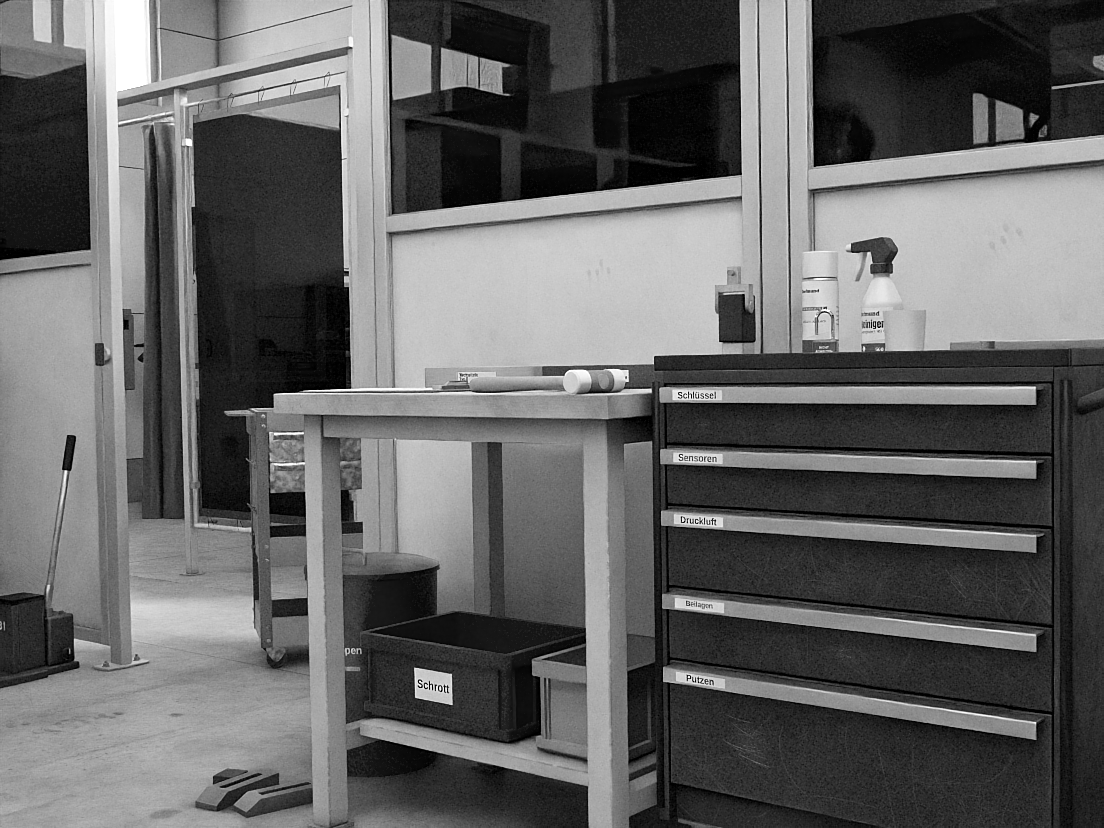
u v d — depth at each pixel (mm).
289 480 4061
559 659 2524
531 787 2912
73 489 4295
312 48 5327
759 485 2086
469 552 3253
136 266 9329
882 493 1960
